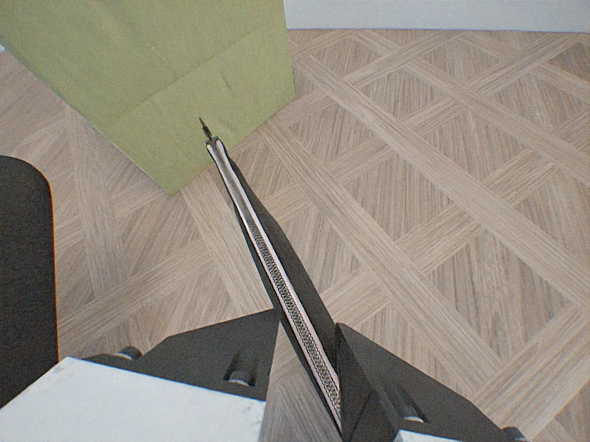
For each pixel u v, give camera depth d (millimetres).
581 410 147
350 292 195
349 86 315
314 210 234
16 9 115
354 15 363
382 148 261
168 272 220
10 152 328
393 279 196
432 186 232
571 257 189
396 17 354
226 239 229
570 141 240
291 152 272
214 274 214
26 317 122
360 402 64
